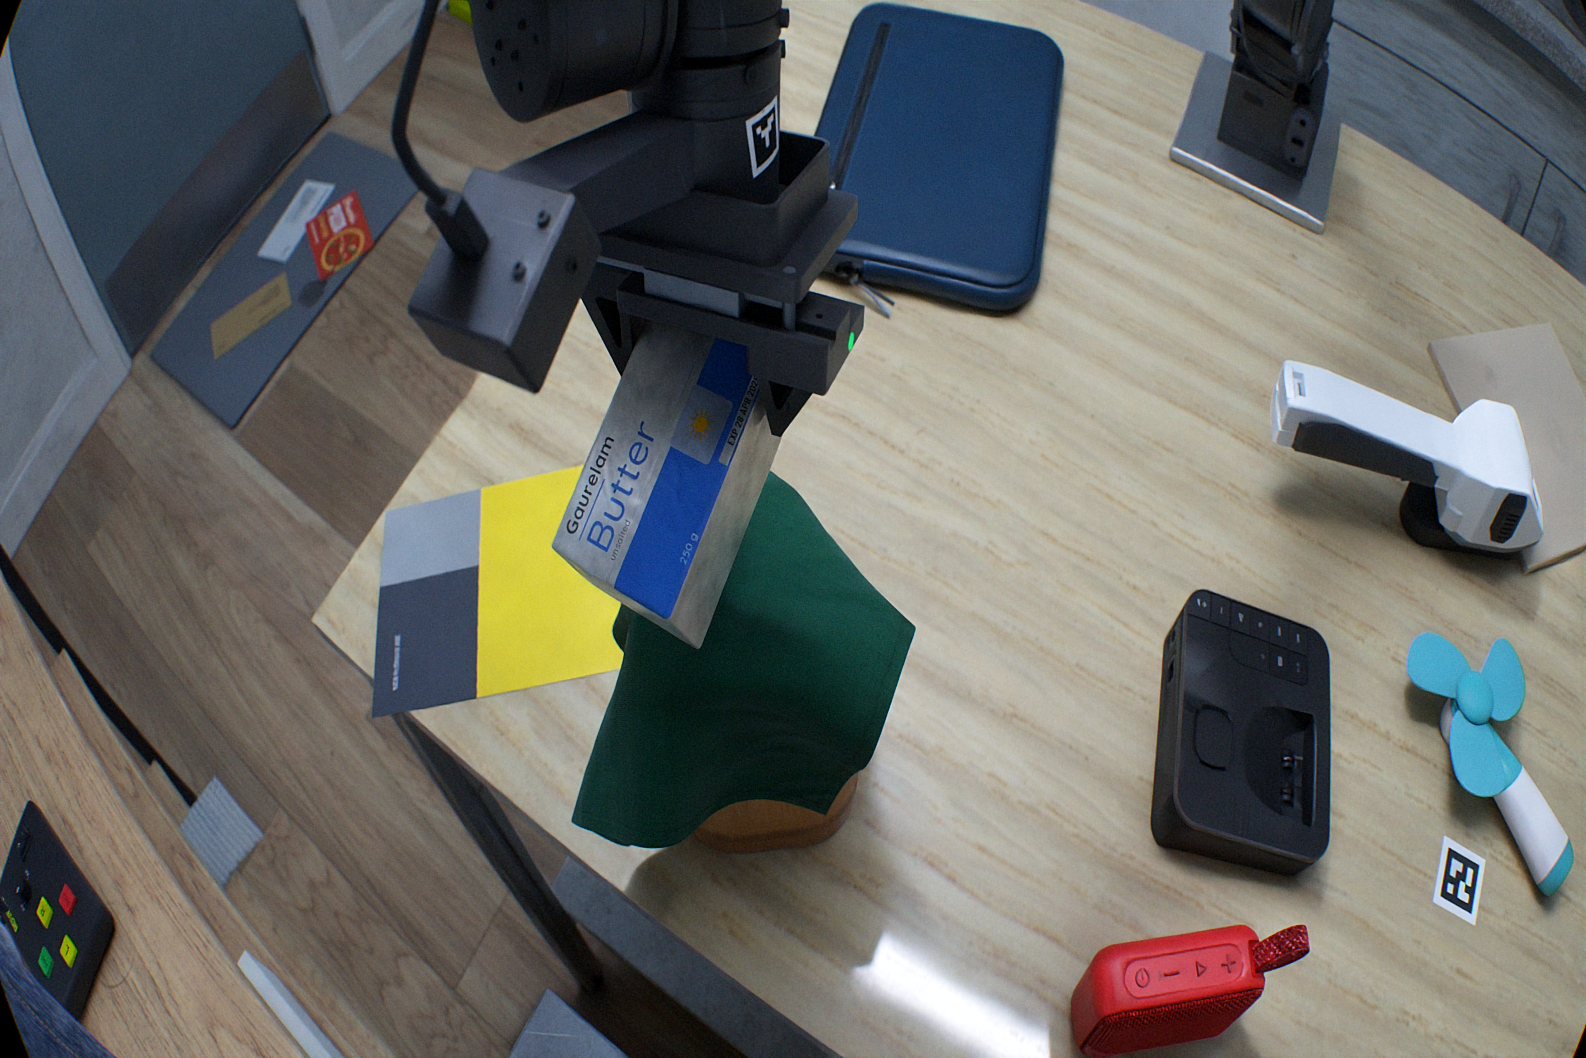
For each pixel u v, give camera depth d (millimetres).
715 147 341
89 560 1790
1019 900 590
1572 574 659
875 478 746
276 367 1996
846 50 964
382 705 677
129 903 615
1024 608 687
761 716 487
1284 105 834
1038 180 855
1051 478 737
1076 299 822
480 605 712
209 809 1486
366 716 1594
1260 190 865
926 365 796
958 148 879
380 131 2383
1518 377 750
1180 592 684
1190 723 590
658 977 1150
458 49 2532
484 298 266
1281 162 872
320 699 1612
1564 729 597
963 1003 563
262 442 1904
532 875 1082
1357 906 563
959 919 588
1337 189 883
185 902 618
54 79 1587
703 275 353
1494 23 1023
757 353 359
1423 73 1152
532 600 712
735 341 360
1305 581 680
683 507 387
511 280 265
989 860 604
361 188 2265
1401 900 560
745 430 392
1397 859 574
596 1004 1358
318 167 2330
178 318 2114
